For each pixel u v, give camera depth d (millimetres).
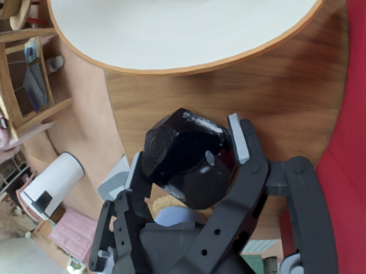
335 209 67
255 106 101
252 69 87
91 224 1937
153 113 123
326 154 93
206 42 60
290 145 109
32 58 492
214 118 114
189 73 51
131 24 70
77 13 52
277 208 158
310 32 59
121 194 98
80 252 1480
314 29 57
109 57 57
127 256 53
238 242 60
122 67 55
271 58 79
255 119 106
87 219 2017
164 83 107
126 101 122
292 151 112
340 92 72
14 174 1690
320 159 101
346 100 65
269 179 55
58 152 1182
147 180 118
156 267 51
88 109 792
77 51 53
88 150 1010
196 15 67
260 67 85
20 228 1571
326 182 86
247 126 81
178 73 52
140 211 104
